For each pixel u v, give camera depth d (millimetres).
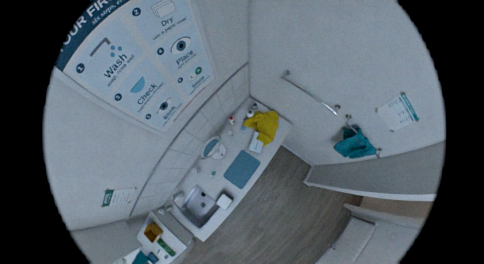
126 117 252
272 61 624
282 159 1696
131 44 145
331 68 404
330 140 849
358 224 898
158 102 353
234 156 988
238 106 1106
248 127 1064
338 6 150
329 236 1186
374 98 315
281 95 855
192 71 408
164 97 366
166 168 628
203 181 925
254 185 1594
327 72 439
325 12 206
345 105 499
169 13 165
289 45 456
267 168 1665
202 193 997
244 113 1108
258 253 1210
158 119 396
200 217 922
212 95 648
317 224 1310
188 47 312
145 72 239
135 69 203
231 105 959
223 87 691
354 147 563
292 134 1269
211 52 431
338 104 532
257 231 1358
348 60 305
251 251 1230
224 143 1025
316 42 350
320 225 1296
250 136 1037
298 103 797
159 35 196
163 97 361
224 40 434
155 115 371
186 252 956
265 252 1211
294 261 1086
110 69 132
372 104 344
